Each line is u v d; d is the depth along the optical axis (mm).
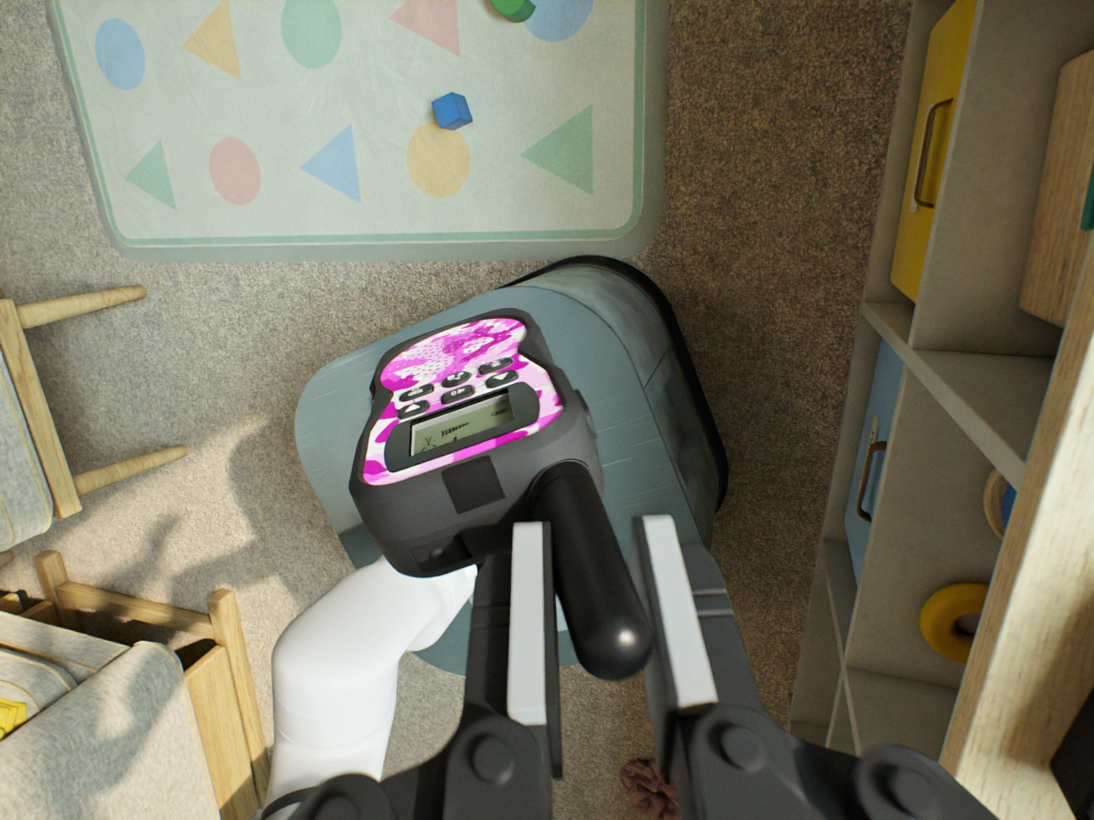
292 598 1350
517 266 947
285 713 444
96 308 1107
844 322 833
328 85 936
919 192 629
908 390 532
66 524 1511
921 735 555
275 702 453
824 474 909
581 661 91
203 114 1017
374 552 826
